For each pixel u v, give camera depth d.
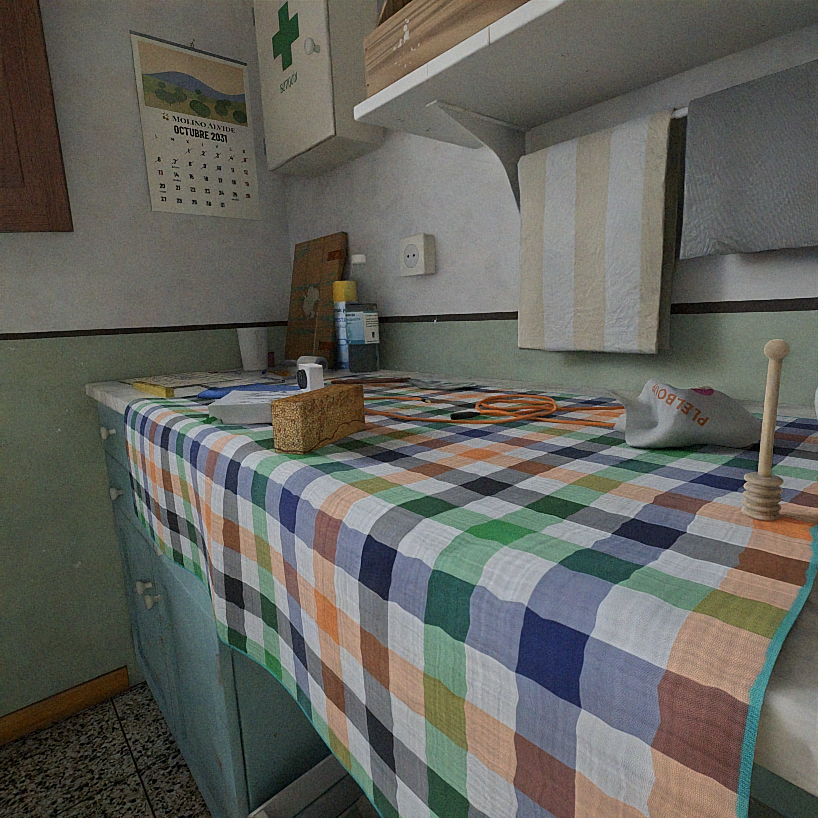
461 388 0.932
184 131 1.397
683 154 0.727
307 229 1.537
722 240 0.647
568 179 0.801
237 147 1.491
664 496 0.364
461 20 0.663
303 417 0.512
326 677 0.412
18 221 1.063
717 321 0.725
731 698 0.184
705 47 0.644
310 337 1.467
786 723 0.175
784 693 0.180
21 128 1.041
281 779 0.884
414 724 0.316
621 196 0.735
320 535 0.389
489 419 0.653
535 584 0.254
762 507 0.315
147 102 1.334
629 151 0.720
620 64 0.680
